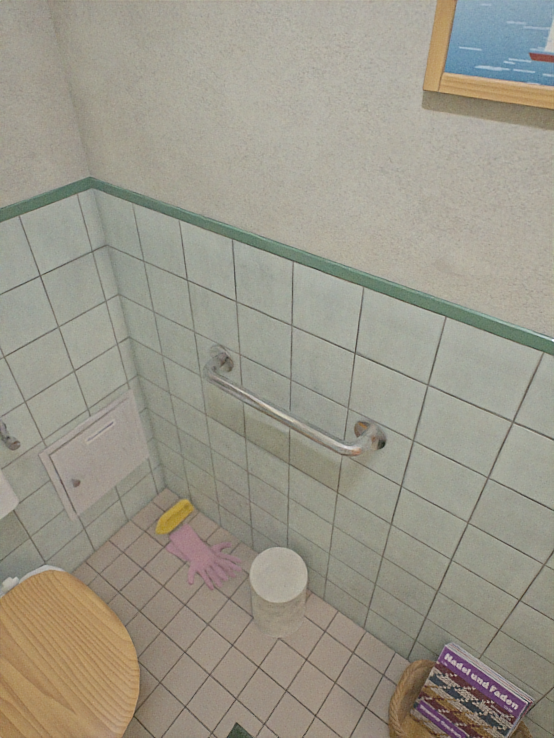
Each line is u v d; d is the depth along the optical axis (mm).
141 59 912
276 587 1449
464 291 768
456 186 691
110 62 963
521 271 699
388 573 1323
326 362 1033
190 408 1509
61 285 1249
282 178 862
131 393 1608
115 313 1426
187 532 1837
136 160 1068
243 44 773
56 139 1100
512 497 921
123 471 1725
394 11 624
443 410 910
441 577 1188
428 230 750
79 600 1206
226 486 1648
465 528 1044
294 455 1296
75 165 1160
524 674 1192
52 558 1625
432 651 1400
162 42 864
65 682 1071
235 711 1426
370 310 890
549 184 621
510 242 687
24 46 978
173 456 1784
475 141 646
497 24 561
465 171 673
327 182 812
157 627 1600
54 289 1237
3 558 1454
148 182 1083
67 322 1307
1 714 1028
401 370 921
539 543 940
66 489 1536
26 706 1038
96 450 1575
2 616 1175
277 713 1422
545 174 618
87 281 1306
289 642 1563
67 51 1019
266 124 824
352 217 819
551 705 1192
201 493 1809
